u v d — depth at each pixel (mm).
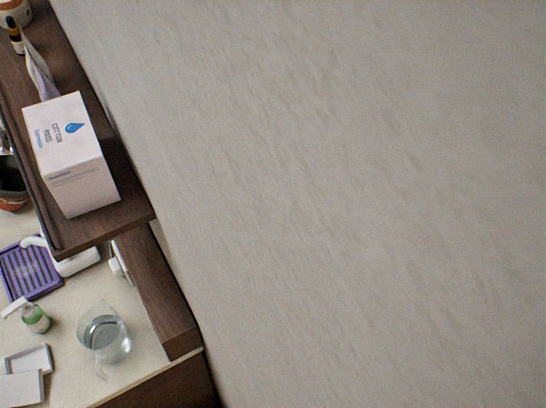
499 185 99
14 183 1382
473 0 87
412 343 165
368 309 187
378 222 151
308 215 203
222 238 400
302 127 173
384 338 184
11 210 1344
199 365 1325
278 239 257
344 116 144
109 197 893
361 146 142
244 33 185
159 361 1182
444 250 126
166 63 323
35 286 1249
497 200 102
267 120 201
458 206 114
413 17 102
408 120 117
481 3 85
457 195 112
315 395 329
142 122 550
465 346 136
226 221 358
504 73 87
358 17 118
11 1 1067
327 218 186
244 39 187
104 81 749
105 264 1299
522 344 113
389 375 195
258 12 167
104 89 805
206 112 282
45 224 858
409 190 129
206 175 355
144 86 438
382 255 158
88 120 844
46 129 834
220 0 193
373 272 169
